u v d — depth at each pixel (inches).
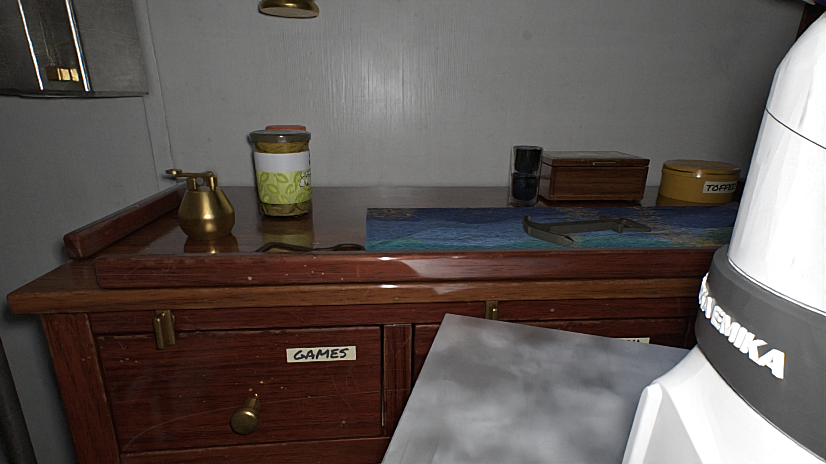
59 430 37.84
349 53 30.72
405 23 30.45
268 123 31.68
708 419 6.12
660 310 18.50
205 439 18.49
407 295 16.63
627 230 23.20
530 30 31.30
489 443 10.19
